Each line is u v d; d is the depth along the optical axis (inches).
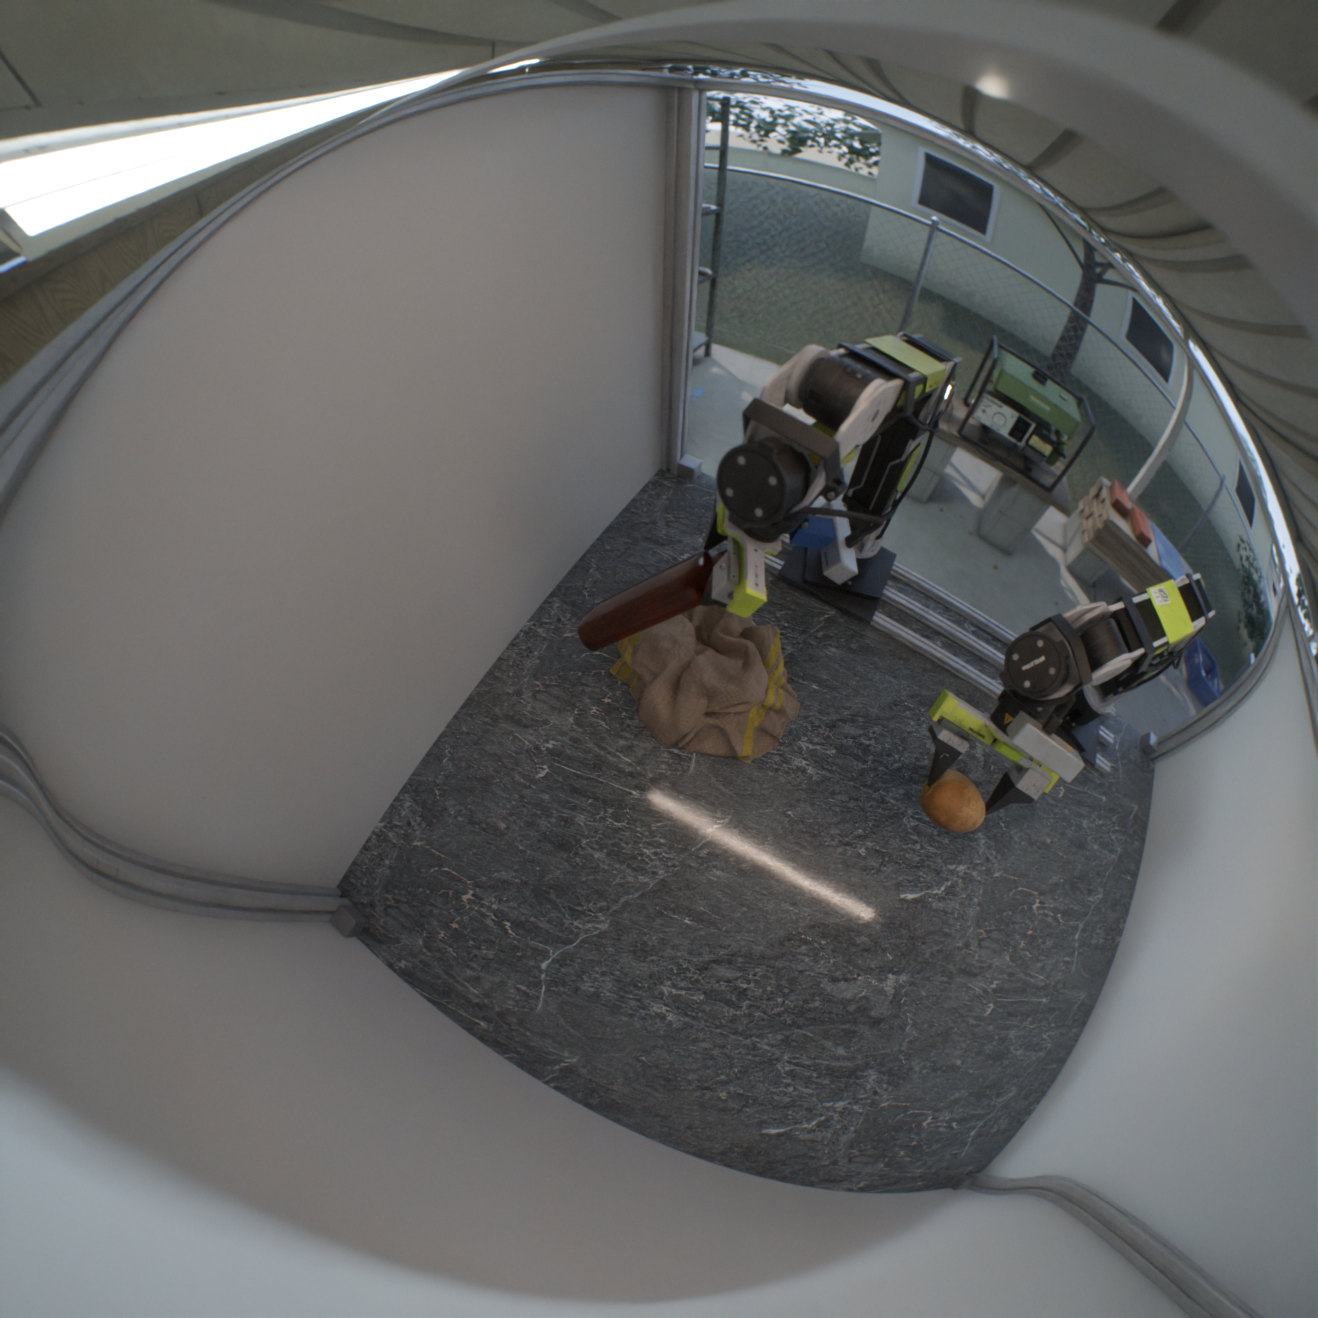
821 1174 16.94
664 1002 22.50
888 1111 18.75
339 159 3.74
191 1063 3.87
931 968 22.67
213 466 9.09
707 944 23.86
